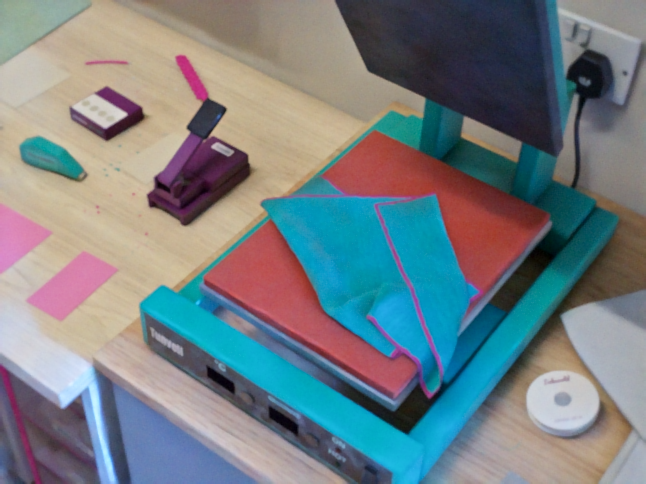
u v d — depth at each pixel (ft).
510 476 3.128
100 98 4.629
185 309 3.263
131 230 4.128
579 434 3.249
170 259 4.018
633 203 4.018
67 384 3.567
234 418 3.251
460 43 2.874
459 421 3.129
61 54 4.992
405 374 2.990
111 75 4.881
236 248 3.342
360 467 2.977
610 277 3.752
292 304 3.173
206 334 3.191
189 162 4.251
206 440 3.224
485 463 3.161
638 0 3.507
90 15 5.248
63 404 3.593
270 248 3.345
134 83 4.841
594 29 3.645
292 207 3.472
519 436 3.236
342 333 3.095
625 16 3.572
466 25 2.746
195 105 4.734
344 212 3.465
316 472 3.118
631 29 3.587
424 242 3.368
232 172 4.264
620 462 3.169
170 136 4.562
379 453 2.898
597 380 3.395
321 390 3.050
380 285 3.232
